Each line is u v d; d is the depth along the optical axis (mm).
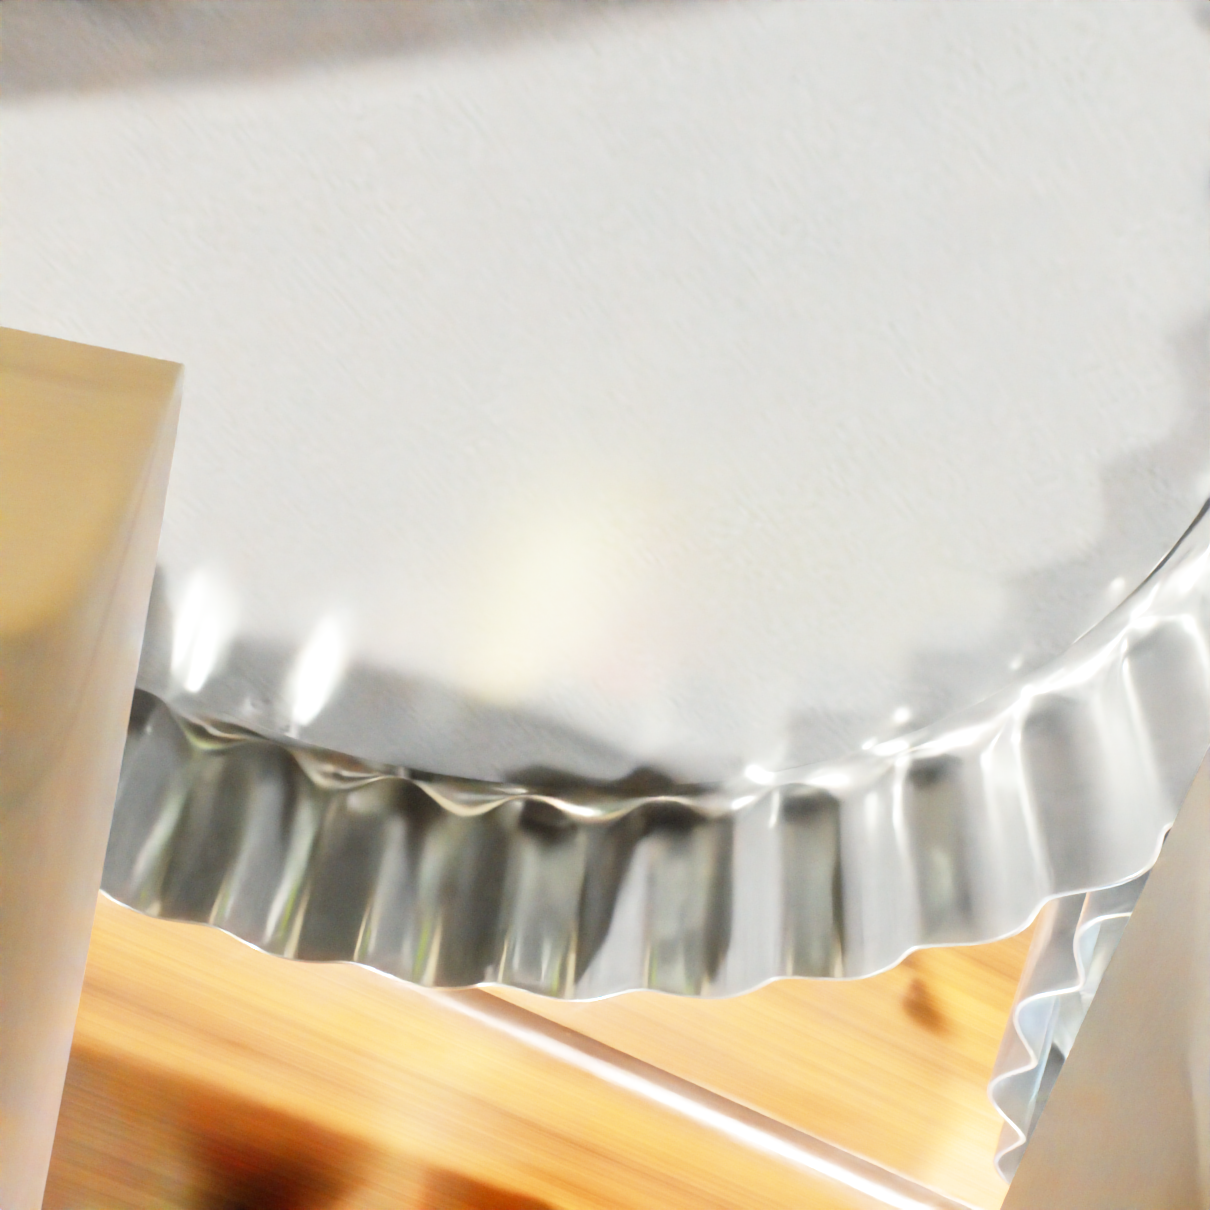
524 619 174
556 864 188
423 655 179
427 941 186
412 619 176
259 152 143
